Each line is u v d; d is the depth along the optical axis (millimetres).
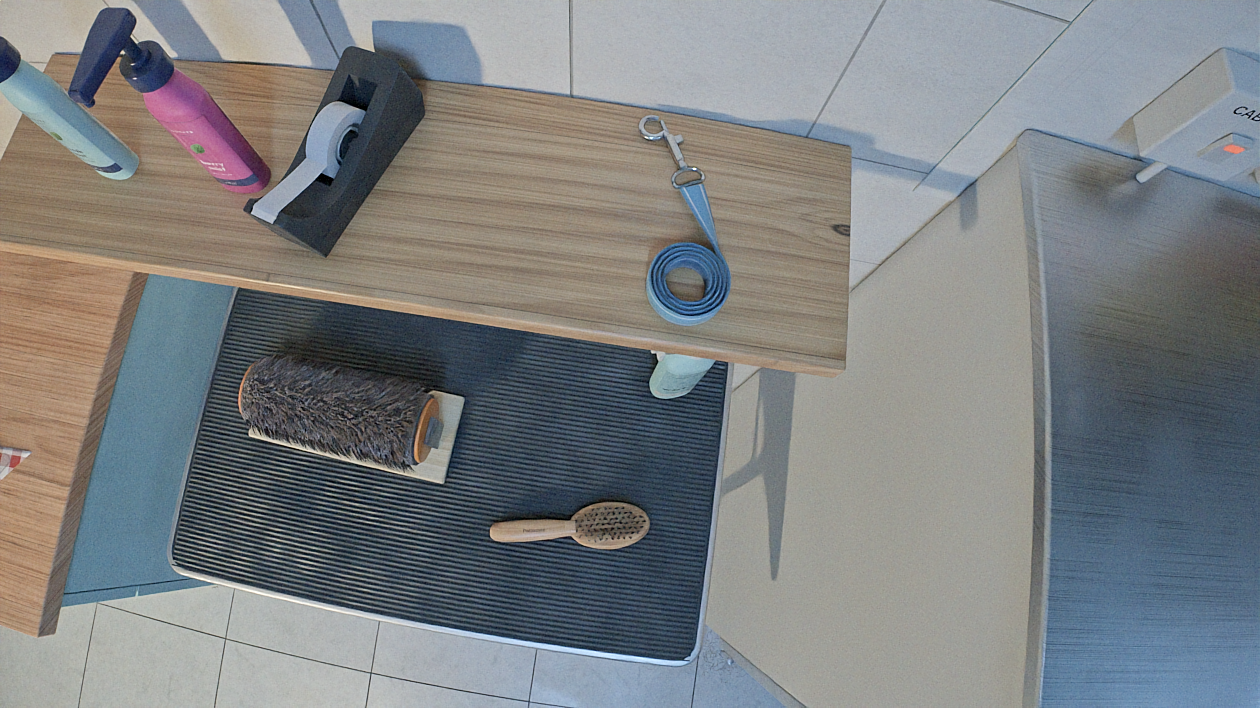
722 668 1535
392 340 924
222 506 844
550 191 495
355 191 460
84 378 739
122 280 776
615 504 871
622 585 858
